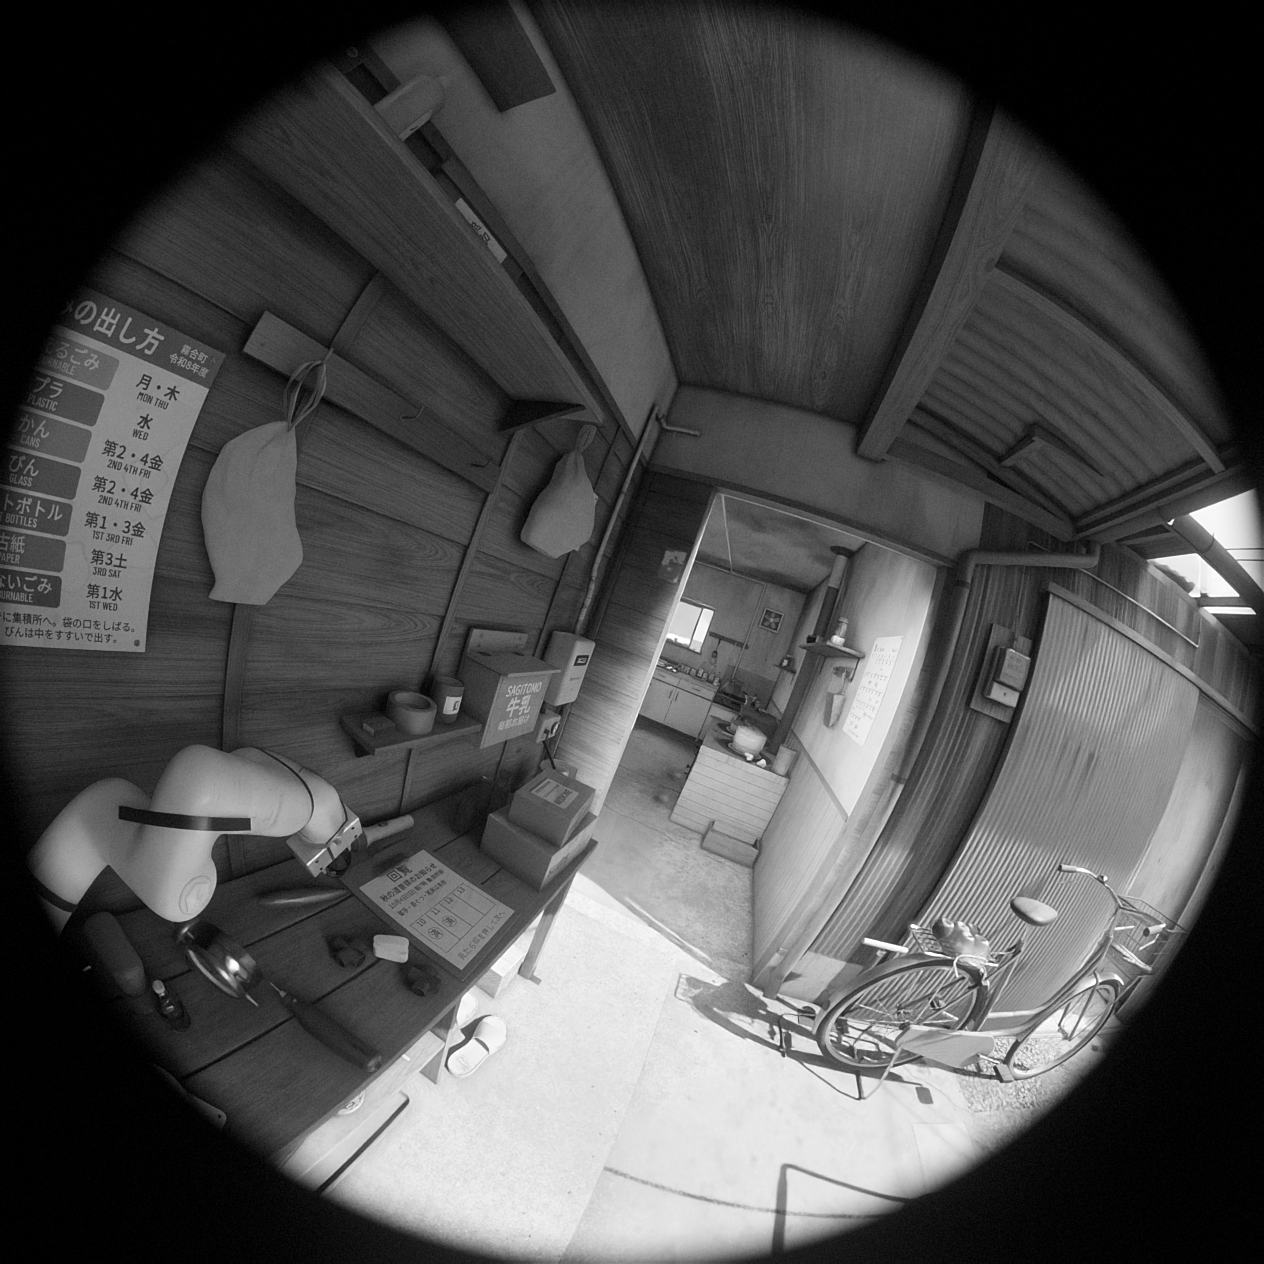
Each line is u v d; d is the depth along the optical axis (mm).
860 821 1189
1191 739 861
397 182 198
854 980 820
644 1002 1053
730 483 1426
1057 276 333
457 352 560
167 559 264
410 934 497
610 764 1503
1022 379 676
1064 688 898
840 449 1298
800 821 1840
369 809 723
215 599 311
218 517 287
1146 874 854
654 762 3839
